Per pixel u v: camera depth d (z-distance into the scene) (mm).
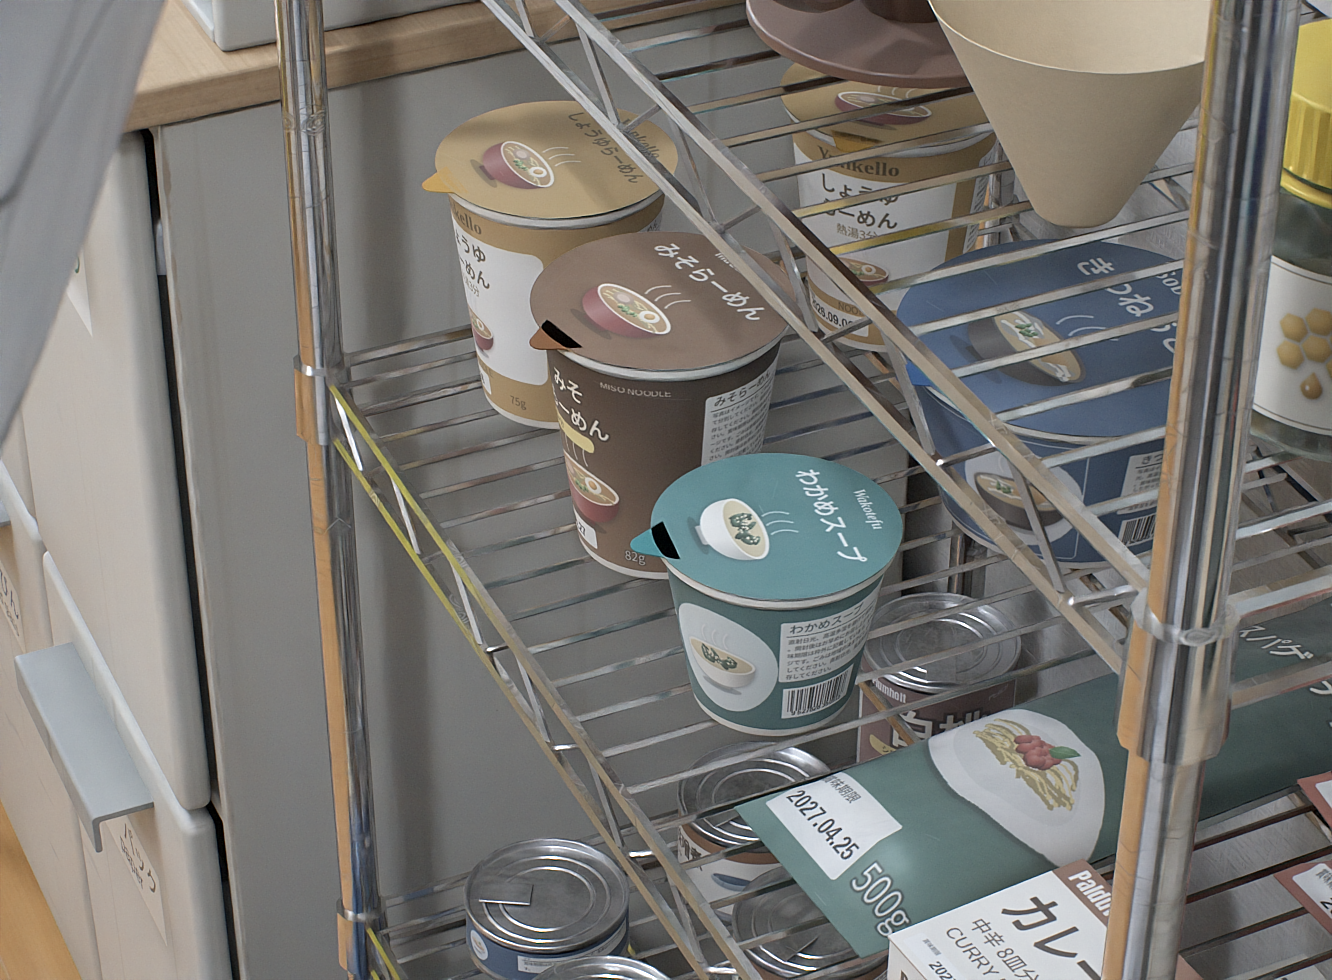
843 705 1135
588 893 1479
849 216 1292
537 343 1142
